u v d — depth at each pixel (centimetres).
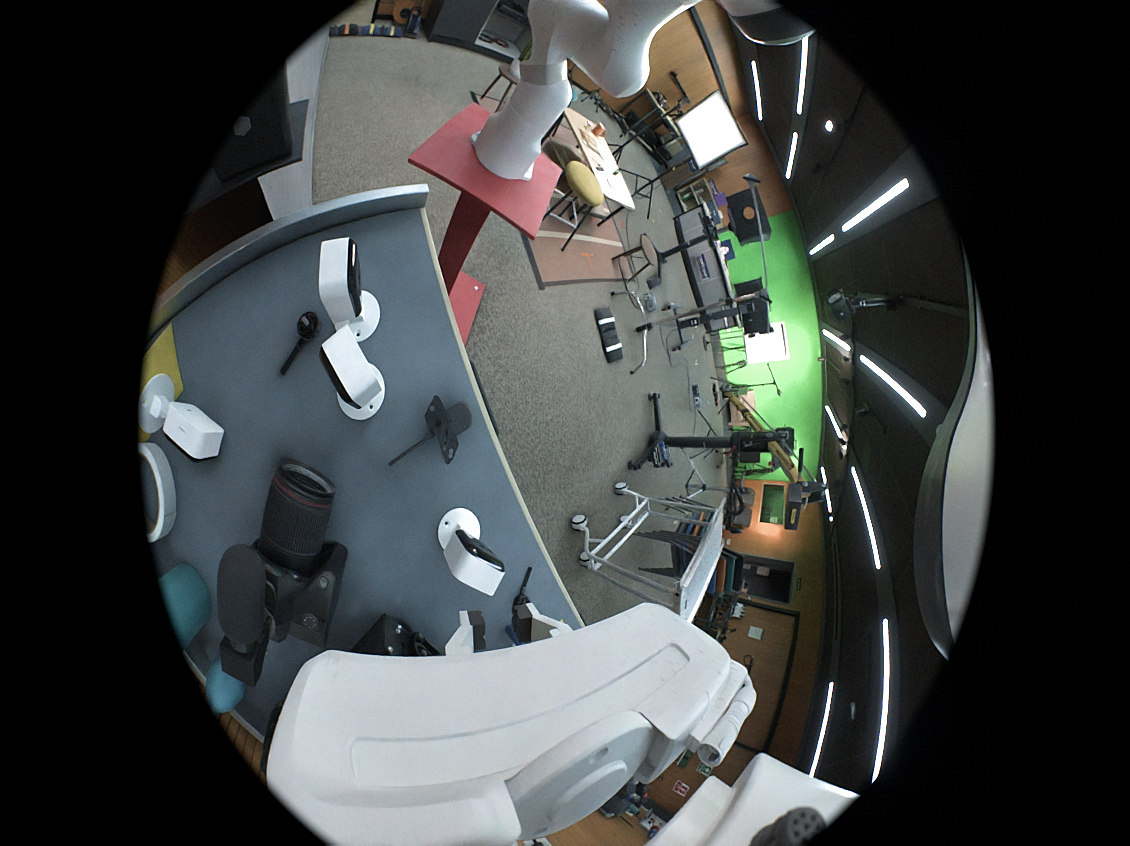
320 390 16.6
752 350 389.8
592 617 175.6
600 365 182.6
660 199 324.7
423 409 25.2
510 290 129.1
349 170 54.2
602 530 182.6
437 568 25.4
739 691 6.0
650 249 183.3
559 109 25.0
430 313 25.2
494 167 35.5
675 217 350.1
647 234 262.3
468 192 33.9
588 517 171.6
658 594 261.6
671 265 311.9
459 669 6.6
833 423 288.7
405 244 21.9
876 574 85.3
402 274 22.2
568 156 138.5
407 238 21.9
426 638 22.9
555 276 152.1
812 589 250.8
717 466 440.3
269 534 8.7
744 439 151.9
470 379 29.6
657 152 328.4
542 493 144.3
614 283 200.5
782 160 189.1
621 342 203.3
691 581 89.5
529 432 138.7
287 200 20.2
